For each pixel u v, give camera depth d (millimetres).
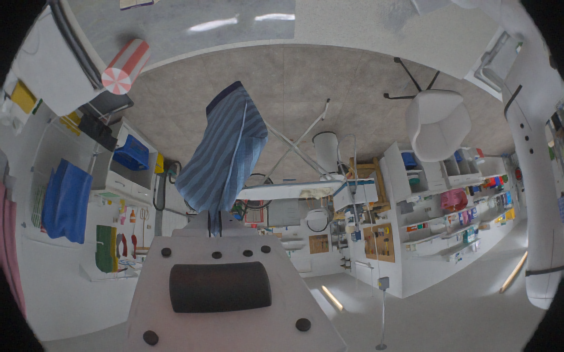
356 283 3260
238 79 1338
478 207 2468
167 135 1947
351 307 2242
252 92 1504
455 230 2344
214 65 1160
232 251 96
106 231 1177
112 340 679
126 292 1448
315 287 3725
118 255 1323
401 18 202
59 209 505
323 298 2896
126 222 1823
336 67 1261
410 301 1819
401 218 2472
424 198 2470
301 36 276
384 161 2806
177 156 2500
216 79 1301
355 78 1365
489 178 2324
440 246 2270
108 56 200
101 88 254
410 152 2475
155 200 2600
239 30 252
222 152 149
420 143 1208
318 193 1432
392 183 2629
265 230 5409
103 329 758
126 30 170
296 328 54
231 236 118
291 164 3139
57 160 745
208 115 249
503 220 2122
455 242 2265
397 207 2534
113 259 1163
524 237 1176
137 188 1642
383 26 232
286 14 228
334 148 2128
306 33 269
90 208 1209
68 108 226
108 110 1251
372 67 1225
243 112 143
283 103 1682
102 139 948
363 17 222
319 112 1837
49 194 432
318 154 2197
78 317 509
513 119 72
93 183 1146
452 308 1098
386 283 1241
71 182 639
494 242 2130
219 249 96
